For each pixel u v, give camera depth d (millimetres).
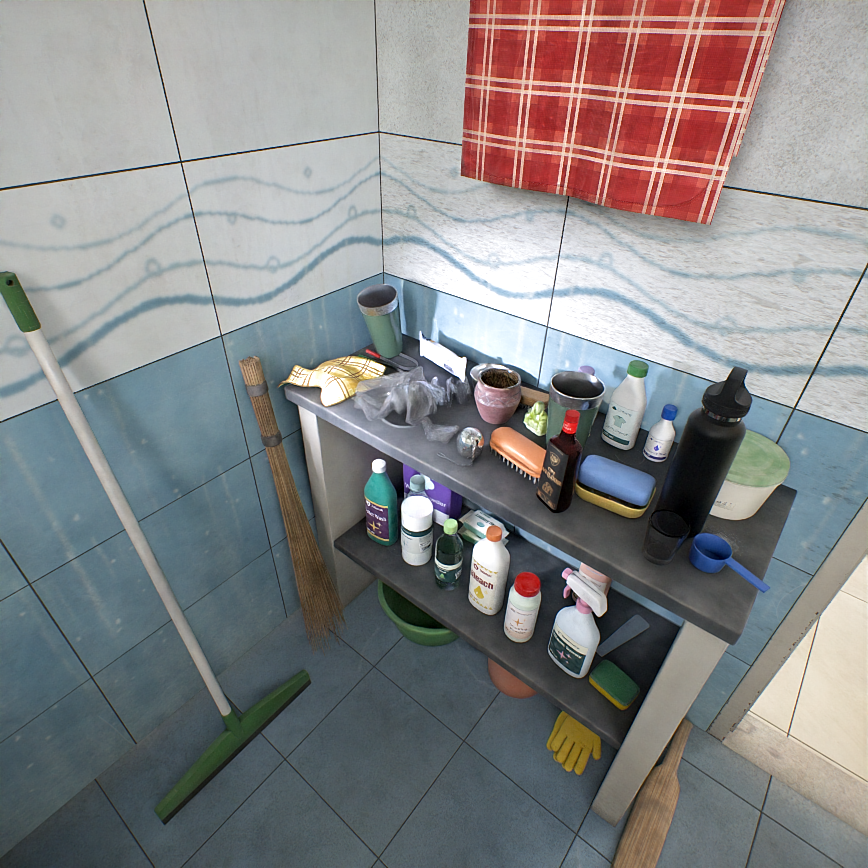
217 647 1382
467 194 1070
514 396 1012
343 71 1013
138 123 785
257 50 876
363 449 1360
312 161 1037
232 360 1074
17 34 649
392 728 1333
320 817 1180
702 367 934
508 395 1005
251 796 1209
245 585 1372
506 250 1072
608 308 993
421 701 1387
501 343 1187
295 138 990
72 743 1138
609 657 1170
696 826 1181
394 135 1115
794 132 716
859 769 1281
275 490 1320
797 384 853
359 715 1356
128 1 720
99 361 874
